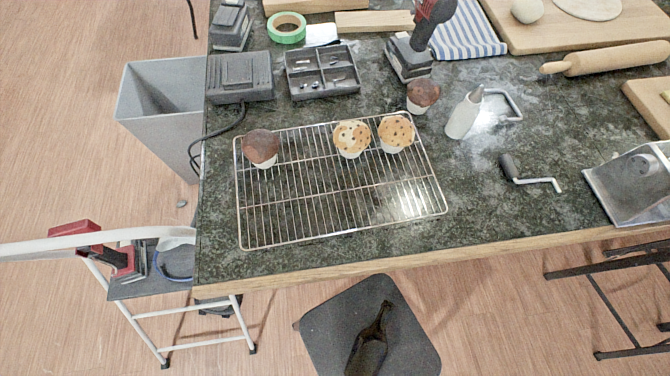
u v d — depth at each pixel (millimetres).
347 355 717
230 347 1291
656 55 766
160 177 1659
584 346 1318
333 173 639
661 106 714
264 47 814
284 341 1305
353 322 750
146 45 2138
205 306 1078
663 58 778
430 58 727
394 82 763
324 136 682
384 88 753
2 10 2284
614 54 747
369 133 597
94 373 1239
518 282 1438
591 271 1225
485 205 612
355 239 574
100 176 1655
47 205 1571
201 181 624
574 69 752
